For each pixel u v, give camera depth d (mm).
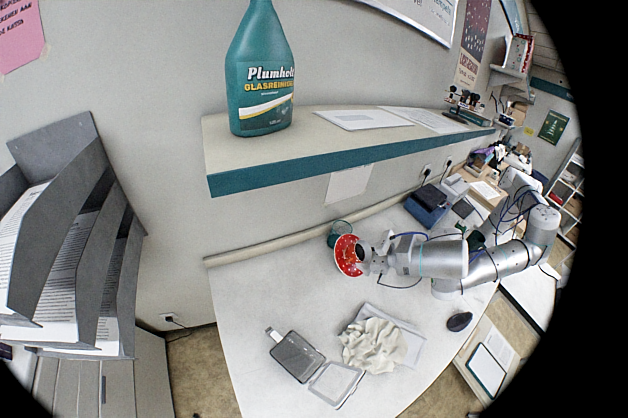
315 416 243
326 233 761
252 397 293
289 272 622
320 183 594
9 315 64
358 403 253
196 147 393
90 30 189
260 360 380
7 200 186
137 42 238
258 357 387
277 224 636
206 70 313
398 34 375
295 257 674
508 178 430
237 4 258
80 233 289
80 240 274
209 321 1031
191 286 700
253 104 222
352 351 365
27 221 109
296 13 295
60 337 125
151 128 335
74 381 214
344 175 613
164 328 935
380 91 469
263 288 573
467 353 519
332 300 524
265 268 638
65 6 142
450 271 282
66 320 148
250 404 277
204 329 1065
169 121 342
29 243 105
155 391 518
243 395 297
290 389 310
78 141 277
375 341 362
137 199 407
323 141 241
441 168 985
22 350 144
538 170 1472
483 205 846
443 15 347
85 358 167
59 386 163
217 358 901
